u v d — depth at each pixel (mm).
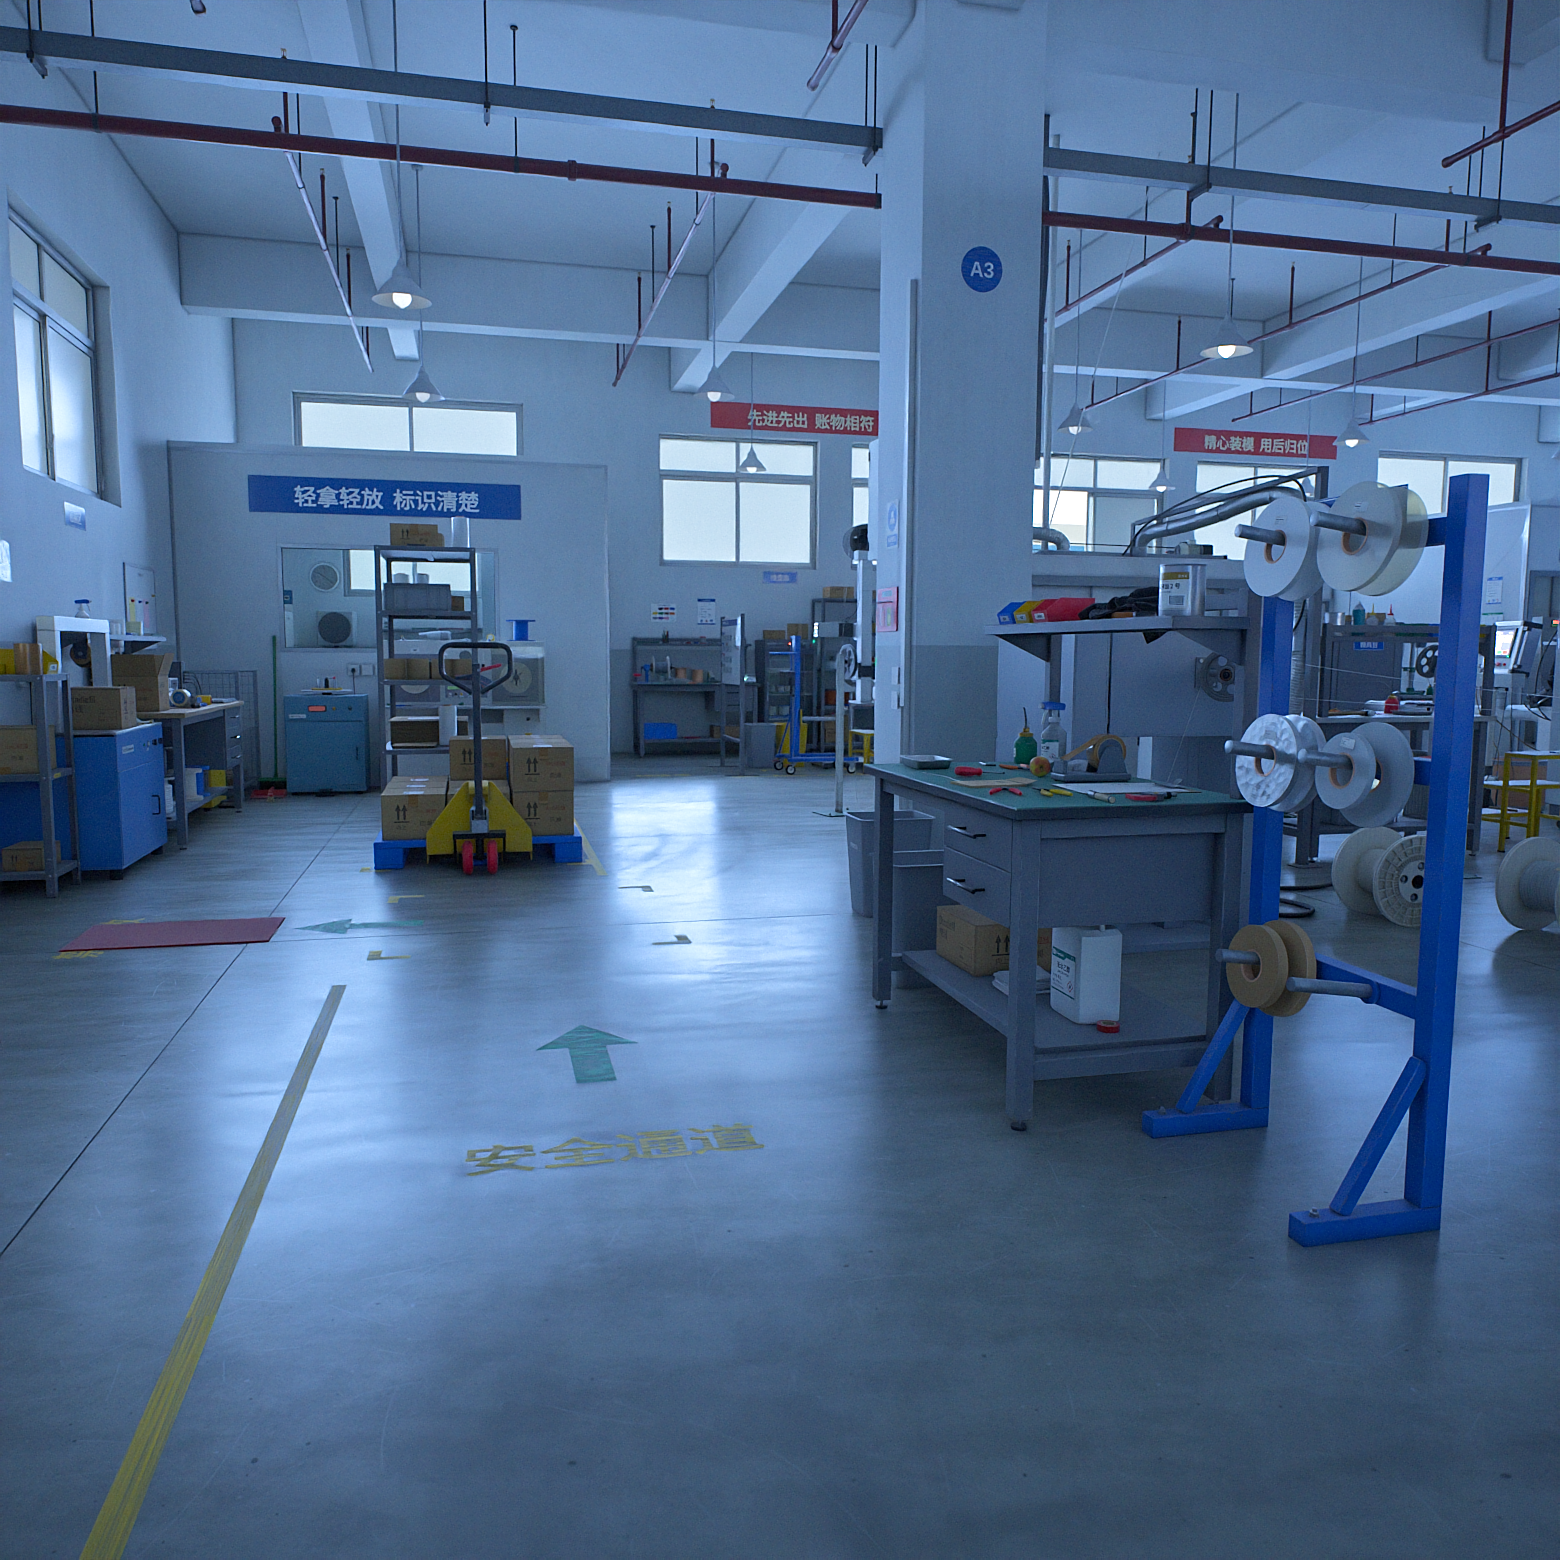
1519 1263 2307
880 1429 1803
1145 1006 3329
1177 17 5903
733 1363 1968
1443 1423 1824
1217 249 10556
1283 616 2830
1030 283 5707
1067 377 14789
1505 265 8559
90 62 5266
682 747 14116
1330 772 2509
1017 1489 1674
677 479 13929
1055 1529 1598
